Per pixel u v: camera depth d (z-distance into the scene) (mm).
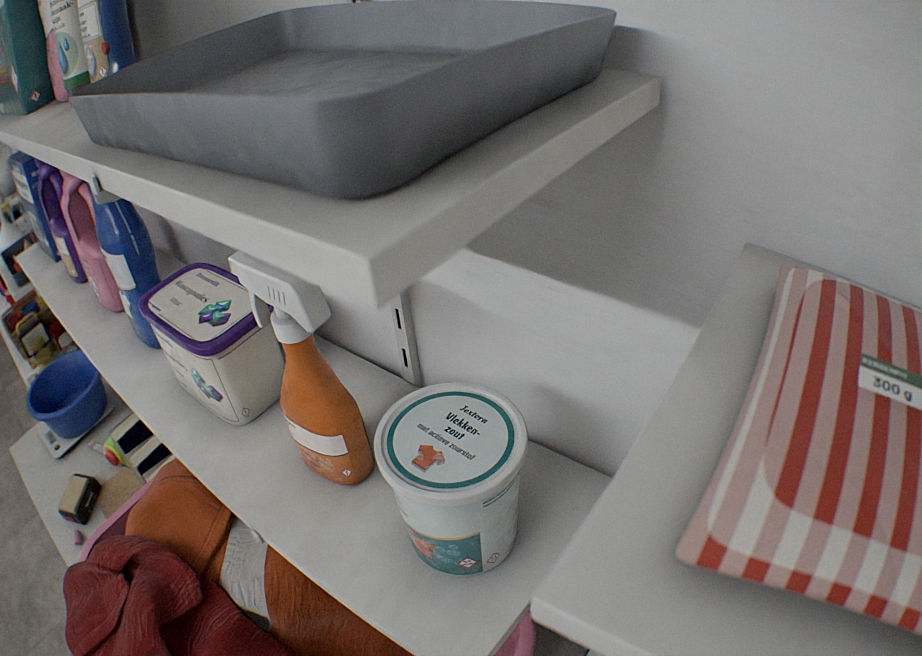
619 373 475
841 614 148
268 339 592
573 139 240
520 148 219
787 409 191
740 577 157
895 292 292
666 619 161
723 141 320
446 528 405
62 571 1751
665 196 366
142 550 509
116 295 775
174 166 244
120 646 446
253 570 543
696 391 238
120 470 1081
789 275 273
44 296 864
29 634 1478
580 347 486
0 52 532
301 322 427
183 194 215
